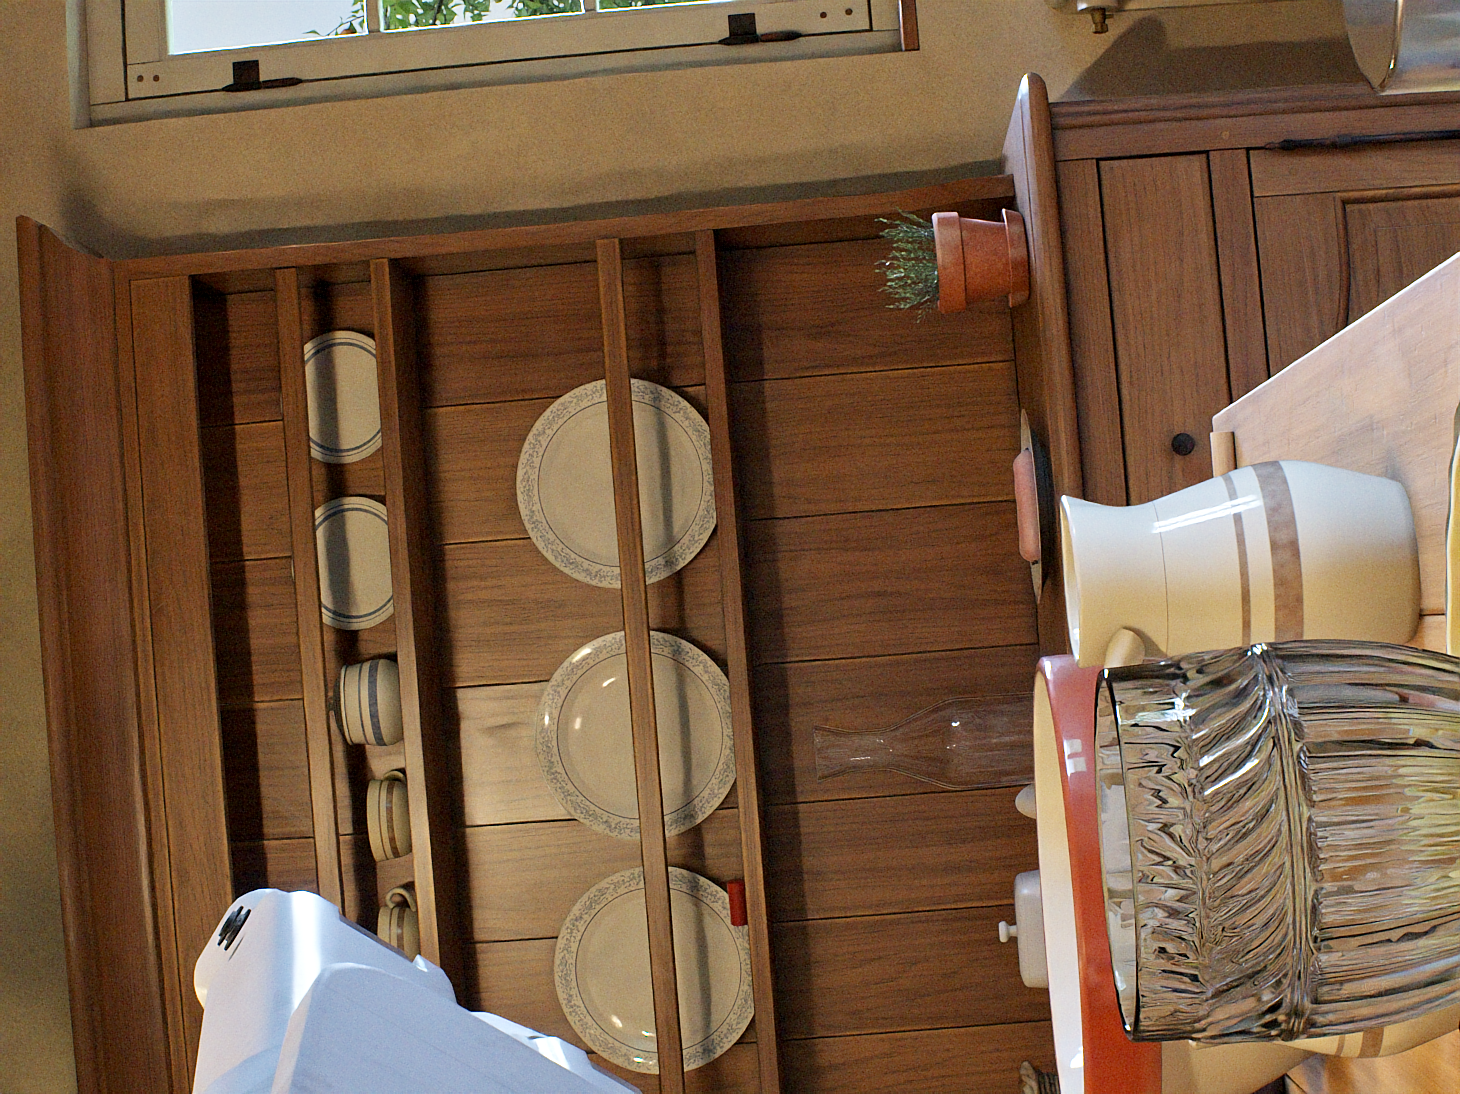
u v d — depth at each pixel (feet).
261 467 11.046
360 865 10.974
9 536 11.145
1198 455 9.451
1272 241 9.464
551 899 10.935
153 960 10.373
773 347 10.966
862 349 10.950
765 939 10.321
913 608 10.907
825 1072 10.862
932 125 11.026
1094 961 4.321
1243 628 3.690
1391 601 3.686
